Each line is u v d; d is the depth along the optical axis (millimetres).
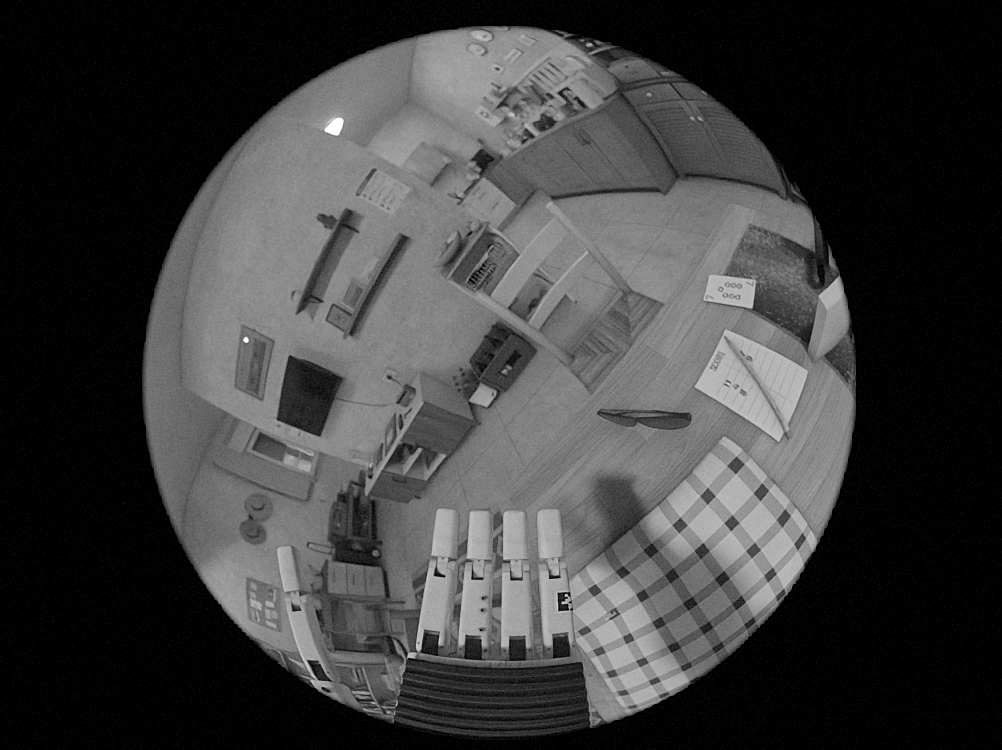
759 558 130
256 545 1659
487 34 547
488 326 1947
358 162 1015
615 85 710
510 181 3197
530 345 1876
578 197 2279
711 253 321
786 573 80
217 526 1346
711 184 991
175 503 754
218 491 1668
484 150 2980
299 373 1460
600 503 344
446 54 976
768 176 469
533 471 473
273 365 1482
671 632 159
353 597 1808
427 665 56
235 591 930
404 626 426
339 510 2616
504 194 3299
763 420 199
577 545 338
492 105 1867
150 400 483
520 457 1540
